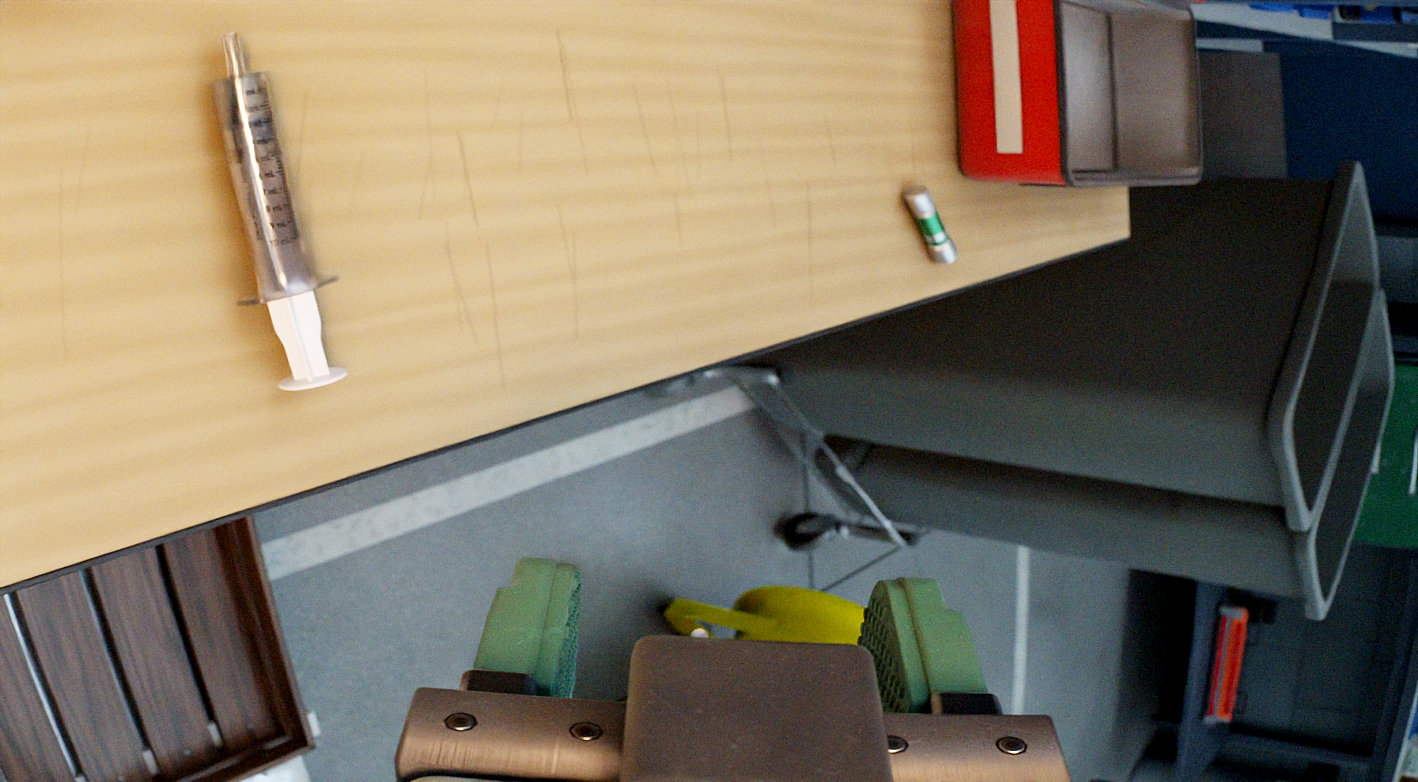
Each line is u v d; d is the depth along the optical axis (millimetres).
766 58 563
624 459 1843
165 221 360
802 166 594
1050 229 803
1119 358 1462
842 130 615
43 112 322
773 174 578
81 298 342
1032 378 1508
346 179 408
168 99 353
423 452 449
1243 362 1372
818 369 1703
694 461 1961
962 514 1884
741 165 560
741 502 2064
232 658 1075
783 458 2134
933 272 696
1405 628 2835
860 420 1755
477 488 1639
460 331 454
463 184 446
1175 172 831
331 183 404
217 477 386
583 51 479
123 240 350
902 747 185
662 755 151
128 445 360
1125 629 3546
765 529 2123
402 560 1560
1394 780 2911
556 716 188
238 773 1041
